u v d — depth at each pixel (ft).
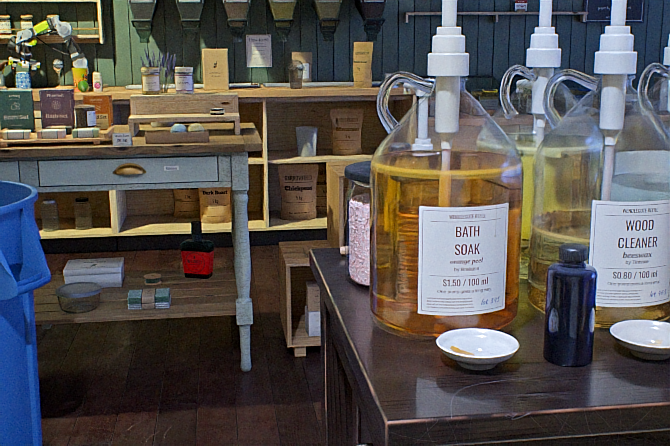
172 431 8.761
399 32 17.207
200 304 10.432
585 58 17.862
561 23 17.630
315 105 17.313
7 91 10.580
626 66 2.966
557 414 2.425
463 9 17.287
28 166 9.403
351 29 17.061
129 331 11.707
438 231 2.810
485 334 2.861
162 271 11.860
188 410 9.246
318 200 17.249
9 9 16.095
